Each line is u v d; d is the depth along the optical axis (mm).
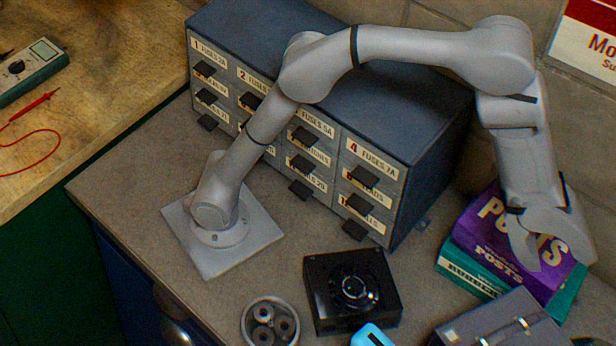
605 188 973
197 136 1337
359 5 1154
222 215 1066
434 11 1040
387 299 1002
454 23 1023
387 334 1025
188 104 1402
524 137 774
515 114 762
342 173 1100
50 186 1263
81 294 1547
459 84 1070
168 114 1385
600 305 1035
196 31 1218
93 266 1530
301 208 1199
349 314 989
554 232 808
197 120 1336
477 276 1028
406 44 771
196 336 1228
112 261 1407
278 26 1202
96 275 1558
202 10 1251
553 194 800
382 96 1062
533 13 915
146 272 1156
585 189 1001
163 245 1163
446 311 1044
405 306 1055
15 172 1249
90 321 1635
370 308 1000
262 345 1009
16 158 1278
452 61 753
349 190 1124
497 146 802
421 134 1002
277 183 1241
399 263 1109
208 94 1285
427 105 1042
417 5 1059
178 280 1113
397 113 1035
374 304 1012
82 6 1606
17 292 1360
